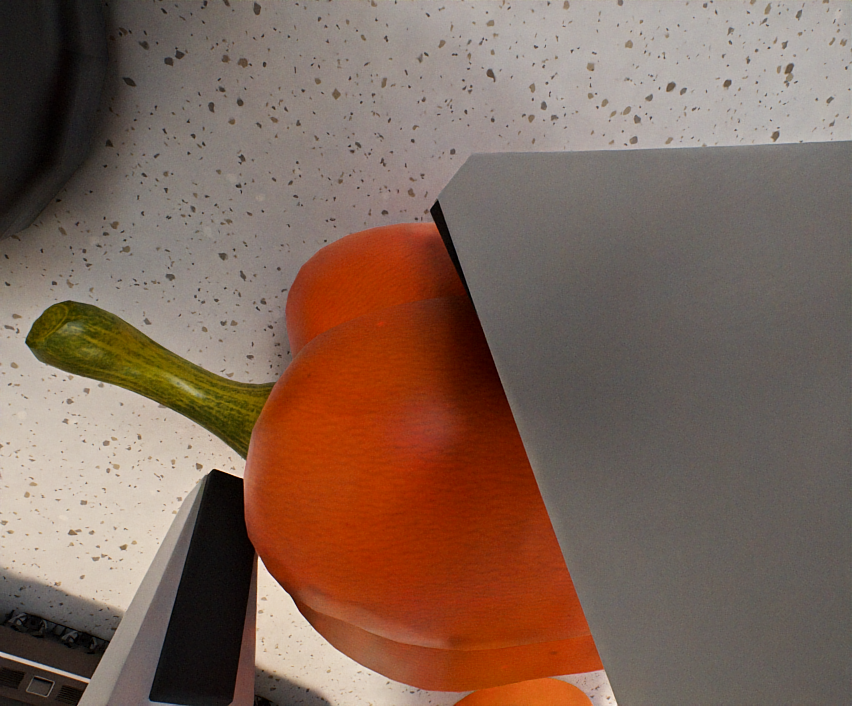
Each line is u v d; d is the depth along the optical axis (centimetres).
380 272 6.9
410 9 9.6
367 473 5.3
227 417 8.2
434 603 5.8
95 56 8.2
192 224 10.6
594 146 11.2
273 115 10.0
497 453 5.3
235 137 10.0
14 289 10.6
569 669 7.9
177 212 10.5
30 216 9.2
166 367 8.1
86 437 12.2
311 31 9.5
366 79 10.0
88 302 10.9
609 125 11.0
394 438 5.3
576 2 10.0
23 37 7.4
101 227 10.4
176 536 7.7
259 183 10.4
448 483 5.2
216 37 9.4
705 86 11.0
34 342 7.0
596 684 19.6
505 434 5.3
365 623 6.1
